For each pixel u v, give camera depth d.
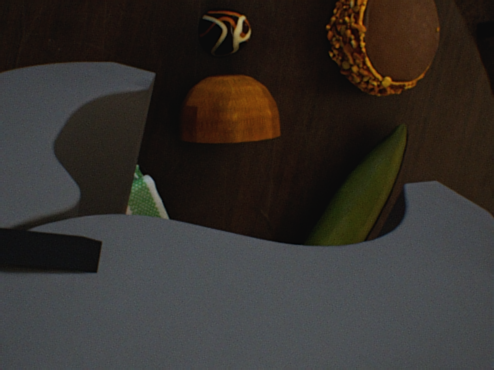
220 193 0.332
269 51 0.334
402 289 0.069
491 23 1.812
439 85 0.422
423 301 0.068
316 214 0.376
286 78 0.344
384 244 0.078
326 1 0.351
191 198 0.322
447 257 0.081
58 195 0.066
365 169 0.365
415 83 0.371
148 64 0.295
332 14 0.356
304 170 0.364
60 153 0.084
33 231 0.057
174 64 0.303
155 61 0.296
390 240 0.079
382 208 0.371
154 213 0.278
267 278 0.063
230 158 0.332
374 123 0.392
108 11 0.279
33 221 0.061
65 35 0.269
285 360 0.053
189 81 0.309
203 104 0.271
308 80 0.354
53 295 0.052
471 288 0.075
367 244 0.076
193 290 0.058
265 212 0.353
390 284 0.069
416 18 0.355
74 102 0.089
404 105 0.405
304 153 0.362
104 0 0.277
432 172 0.435
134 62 0.290
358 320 0.062
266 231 0.356
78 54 0.274
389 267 0.073
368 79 0.350
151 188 0.271
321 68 0.358
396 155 0.373
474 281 0.077
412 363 0.058
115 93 0.102
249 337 0.055
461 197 0.124
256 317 0.057
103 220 0.064
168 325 0.053
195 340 0.052
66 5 0.267
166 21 0.296
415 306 0.067
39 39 0.263
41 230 0.059
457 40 0.425
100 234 0.062
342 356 0.056
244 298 0.059
